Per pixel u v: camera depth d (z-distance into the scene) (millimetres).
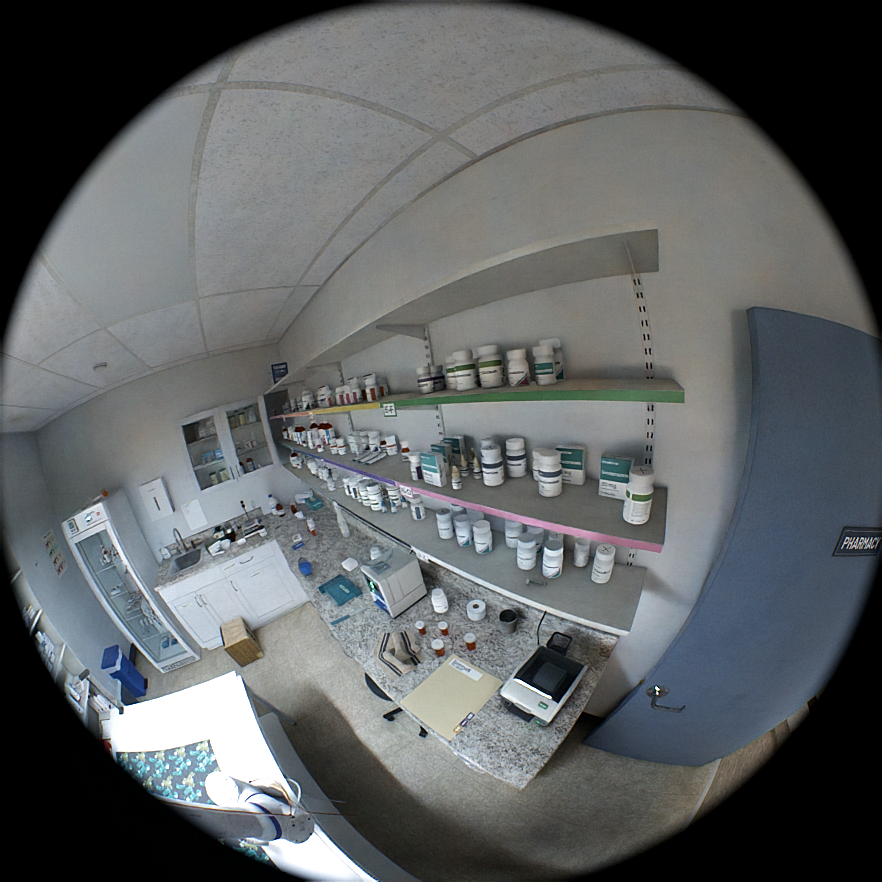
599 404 578
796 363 122
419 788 575
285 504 2569
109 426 1063
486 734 491
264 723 756
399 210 762
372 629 1014
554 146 344
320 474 1816
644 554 568
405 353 1013
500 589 655
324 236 822
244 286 970
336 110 209
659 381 391
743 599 234
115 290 320
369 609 1143
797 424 143
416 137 373
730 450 355
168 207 223
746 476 249
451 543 902
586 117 220
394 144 391
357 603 1188
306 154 336
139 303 518
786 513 170
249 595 1755
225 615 1548
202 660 1225
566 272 437
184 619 1228
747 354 271
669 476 486
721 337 310
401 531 1026
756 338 179
